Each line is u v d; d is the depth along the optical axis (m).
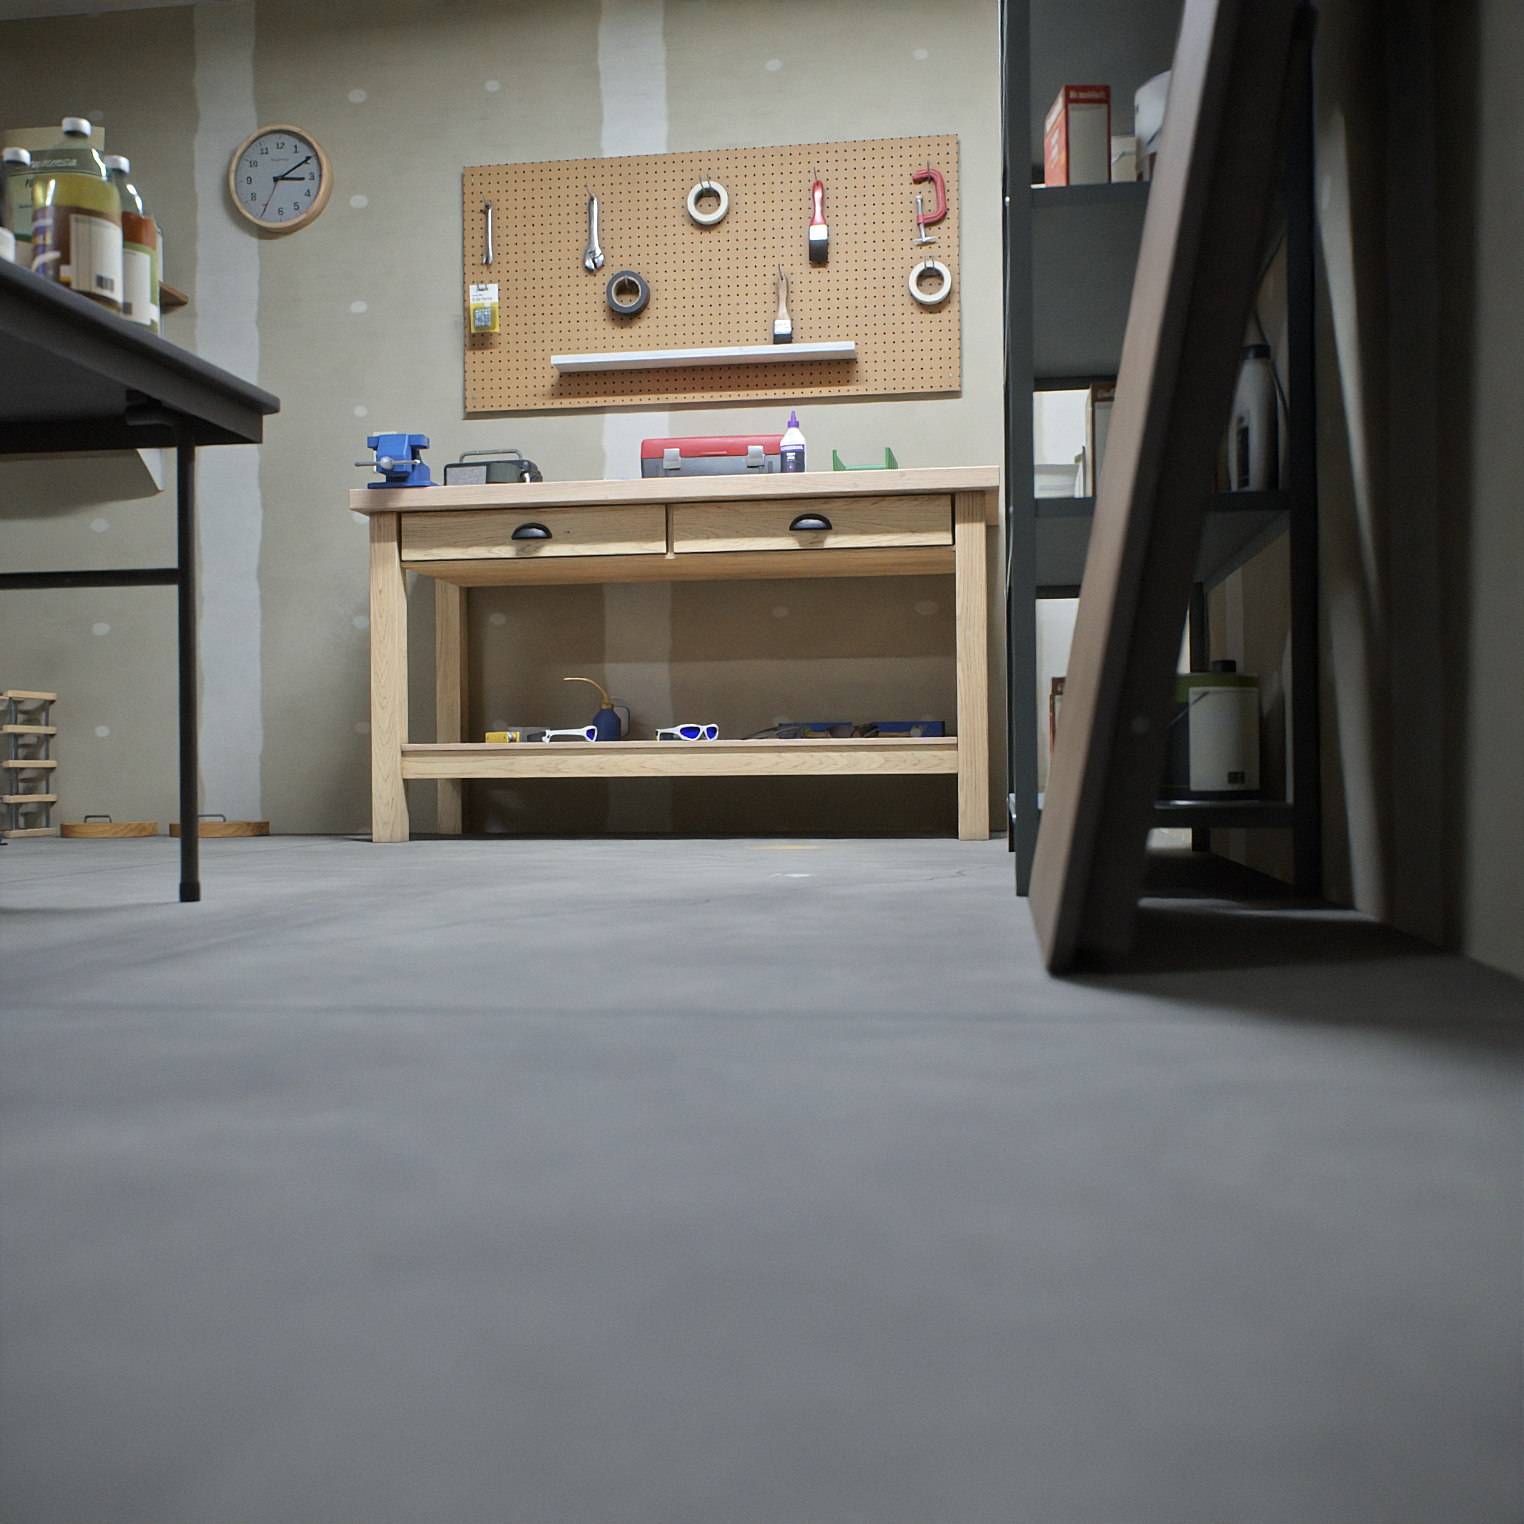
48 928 1.860
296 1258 0.593
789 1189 0.682
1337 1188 0.674
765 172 4.373
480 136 4.514
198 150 4.635
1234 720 2.297
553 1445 0.427
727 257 4.388
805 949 1.568
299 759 4.588
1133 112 2.951
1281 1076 0.914
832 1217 0.639
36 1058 1.014
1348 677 1.935
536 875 2.688
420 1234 0.622
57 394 2.236
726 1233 0.619
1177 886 2.307
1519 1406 0.446
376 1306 0.539
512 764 3.924
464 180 4.496
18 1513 0.391
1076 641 1.912
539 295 4.464
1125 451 1.521
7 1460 0.421
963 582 3.745
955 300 4.299
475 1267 0.580
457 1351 0.496
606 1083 0.914
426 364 4.536
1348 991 1.246
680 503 3.878
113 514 4.671
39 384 2.177
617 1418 0.444
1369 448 1.815
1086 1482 0.402
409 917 1.951
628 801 4.449
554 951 1.574
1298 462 2.111
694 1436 0.432
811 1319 0.522
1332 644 2.024
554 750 3.909
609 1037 1.070
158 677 4.650
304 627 4.586
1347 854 1.951
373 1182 0.701
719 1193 0.677
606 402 4.436
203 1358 0.493
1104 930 1.350
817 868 2.793
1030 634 2.161
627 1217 0.642
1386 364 1.733
